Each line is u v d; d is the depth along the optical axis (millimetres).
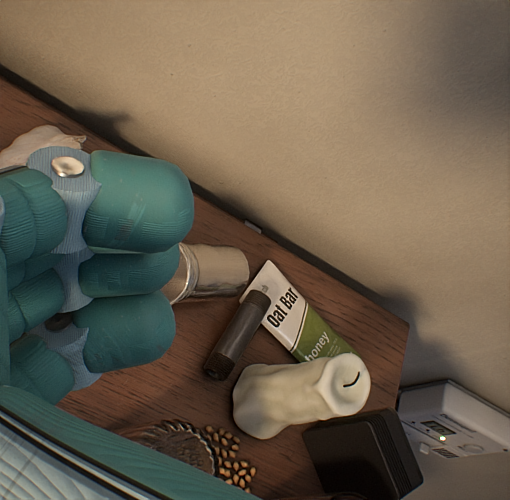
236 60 592
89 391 619
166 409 650
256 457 685
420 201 681
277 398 643
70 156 139
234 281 660
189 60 604
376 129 617
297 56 573
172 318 185
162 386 653
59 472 87
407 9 513
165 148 708
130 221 138
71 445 90
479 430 965
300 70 584
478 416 966
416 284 797
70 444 90
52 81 668
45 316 169
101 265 171
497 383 942
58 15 598
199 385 672
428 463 1242
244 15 552
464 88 559
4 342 108
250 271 730
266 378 661
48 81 669
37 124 651
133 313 180
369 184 678
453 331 861
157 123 680
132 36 598
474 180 640
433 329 868
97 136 679
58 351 176
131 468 89
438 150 620
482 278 758
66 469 88
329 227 749
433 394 963
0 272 116
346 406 606
